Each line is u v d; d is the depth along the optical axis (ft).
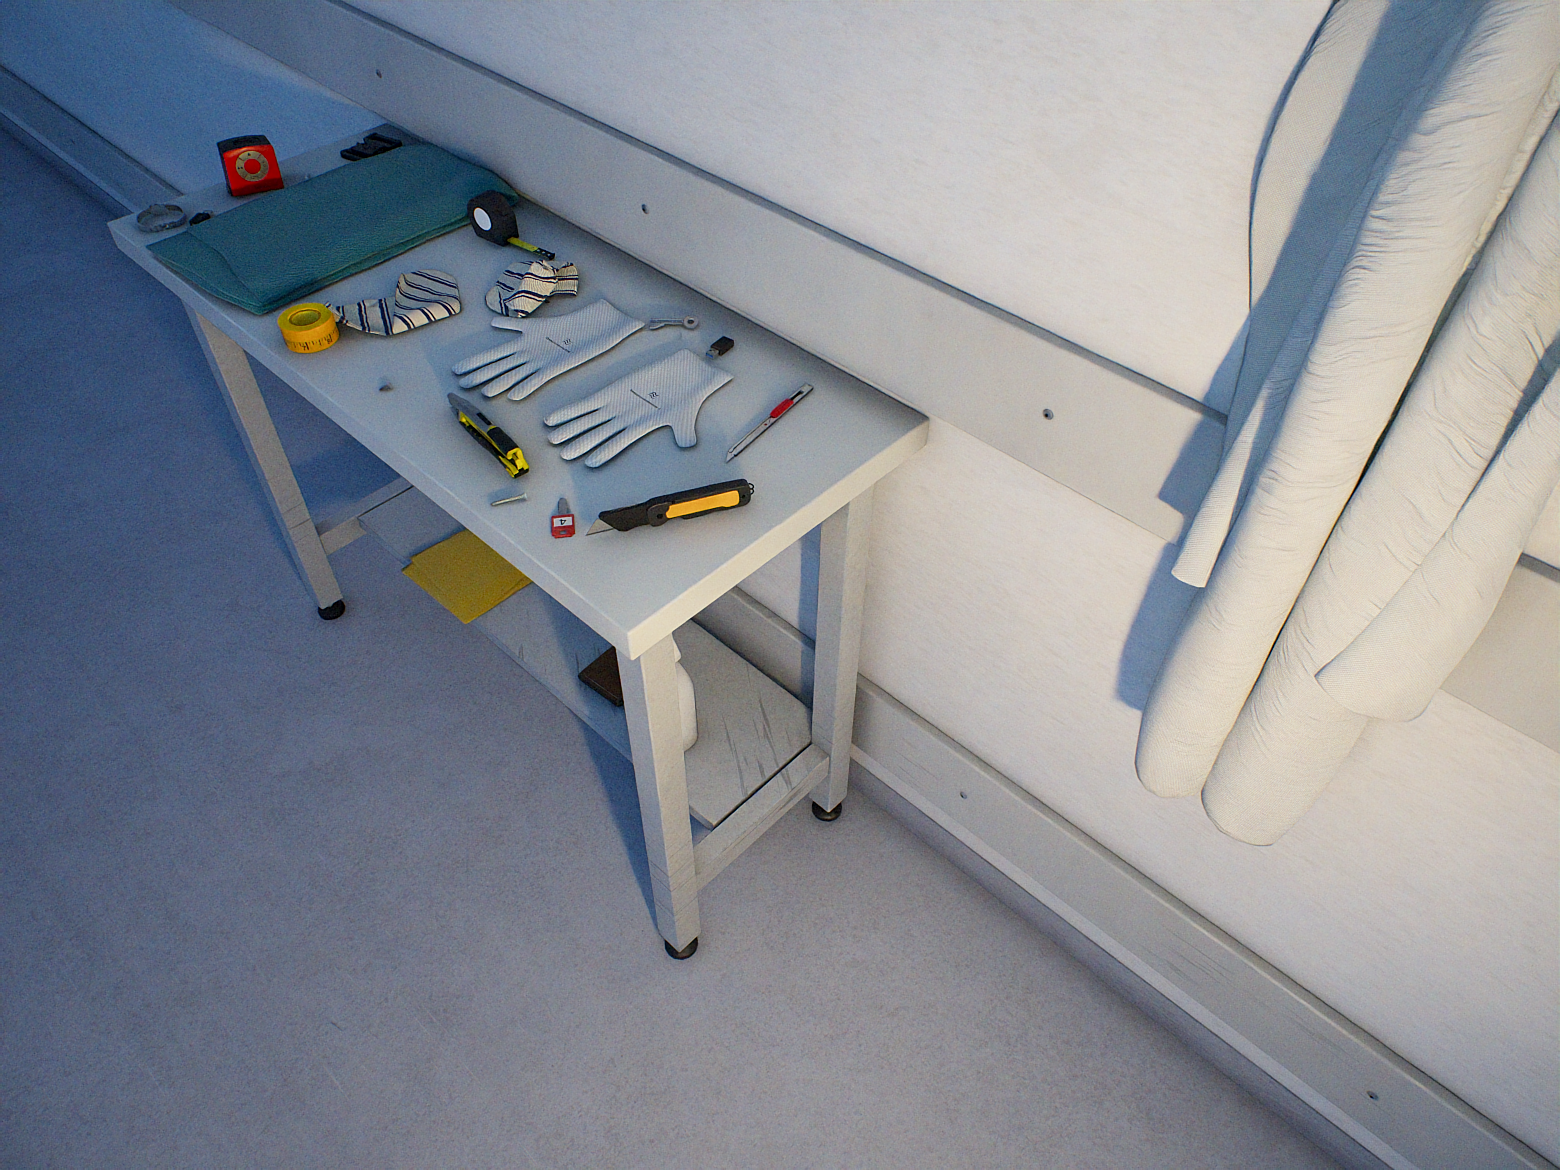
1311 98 2.616
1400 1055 4.186
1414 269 2.259
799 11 3.575
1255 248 2.902
